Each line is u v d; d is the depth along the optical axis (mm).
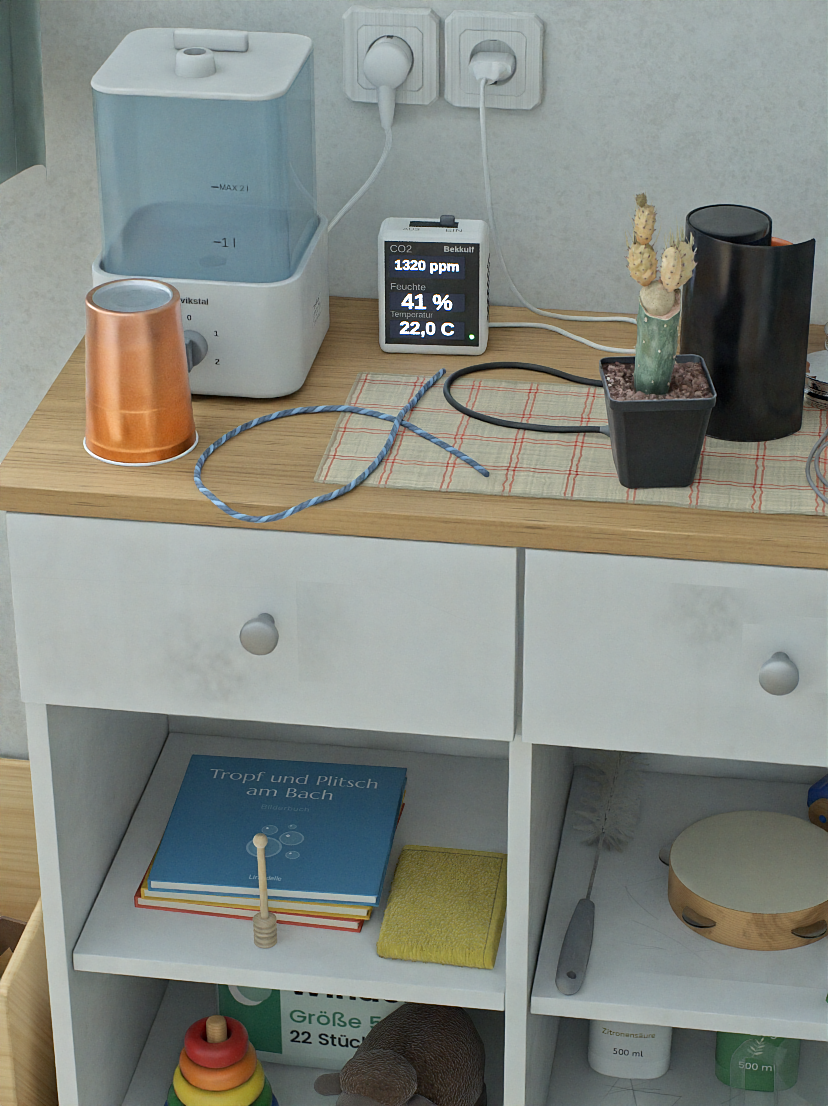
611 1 2201
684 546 1975
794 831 2373
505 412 2148
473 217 2309
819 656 2003
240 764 2476
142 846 2424
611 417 2001
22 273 2402
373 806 2415
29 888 2687
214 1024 2403
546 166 2277
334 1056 2540
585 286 2323
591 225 2296
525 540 1993
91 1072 2390
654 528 1976
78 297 2404
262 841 2243
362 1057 2348
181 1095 2417
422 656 2057
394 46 2214
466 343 2236
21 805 2640
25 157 2260
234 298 2120
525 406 2157
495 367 2221
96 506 2037
